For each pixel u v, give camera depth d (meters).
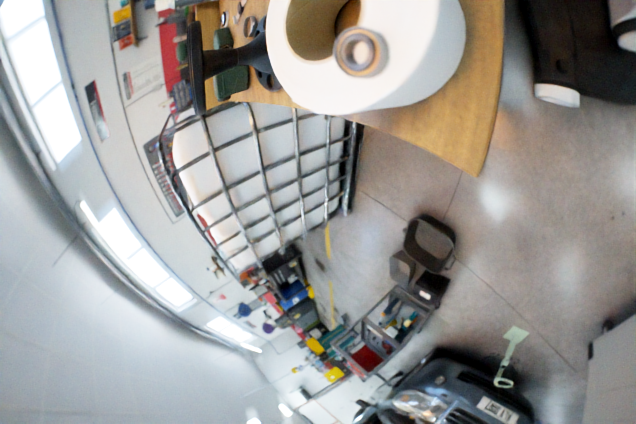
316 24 0.095
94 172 0.866
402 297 1.500
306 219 1.471
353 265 2.385
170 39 0.796
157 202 1.994
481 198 0.756
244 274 3.994
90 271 0.883
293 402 5.036
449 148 0.107
